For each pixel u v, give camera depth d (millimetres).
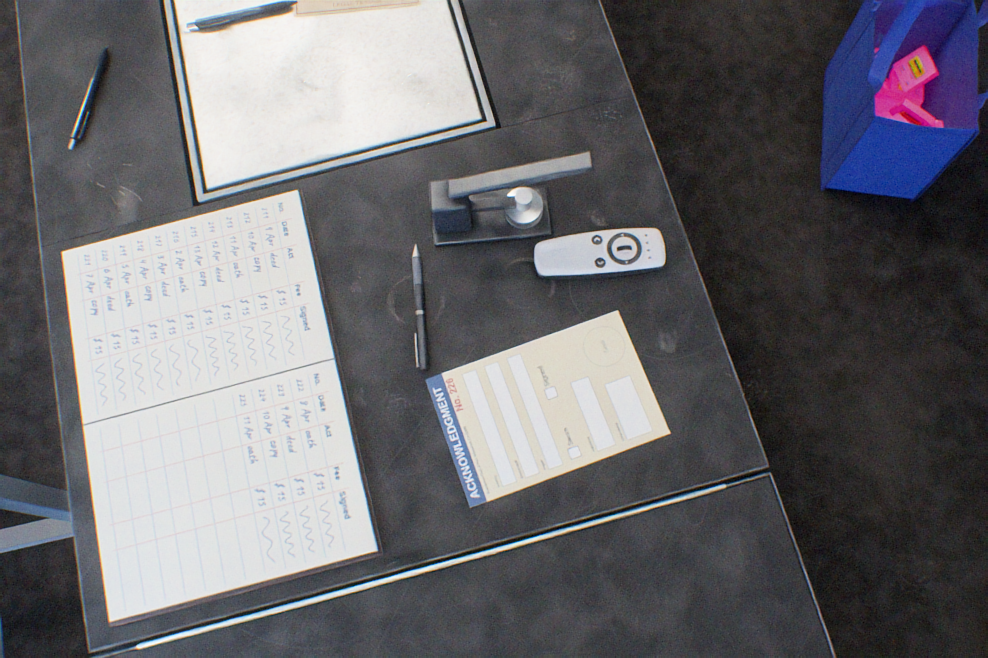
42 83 1062
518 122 1027
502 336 950
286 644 862
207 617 872
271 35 1072
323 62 1058
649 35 2158
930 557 1775
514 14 1071
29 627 1781
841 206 2010
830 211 2007
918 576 1765
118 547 883
